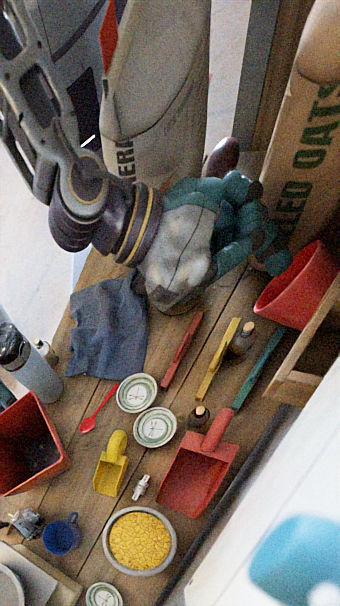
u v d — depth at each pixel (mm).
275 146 370
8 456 741
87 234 383
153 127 396
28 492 796
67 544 735
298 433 277
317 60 292
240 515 311
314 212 404
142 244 384
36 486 731
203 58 384
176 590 558
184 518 608
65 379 742
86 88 637
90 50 590
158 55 355
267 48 480
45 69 307
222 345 541
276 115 548
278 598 106
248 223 383
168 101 380
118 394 655
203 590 276
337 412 205
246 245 385
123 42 337
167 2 342
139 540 601
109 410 686
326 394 262
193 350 601
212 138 1349
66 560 740
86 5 540
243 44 1292
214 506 582
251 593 166
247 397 556
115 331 662
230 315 569
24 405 637
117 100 369
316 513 147
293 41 463
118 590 675
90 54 595
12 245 1900
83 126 696
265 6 444
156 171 444
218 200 371
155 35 349
